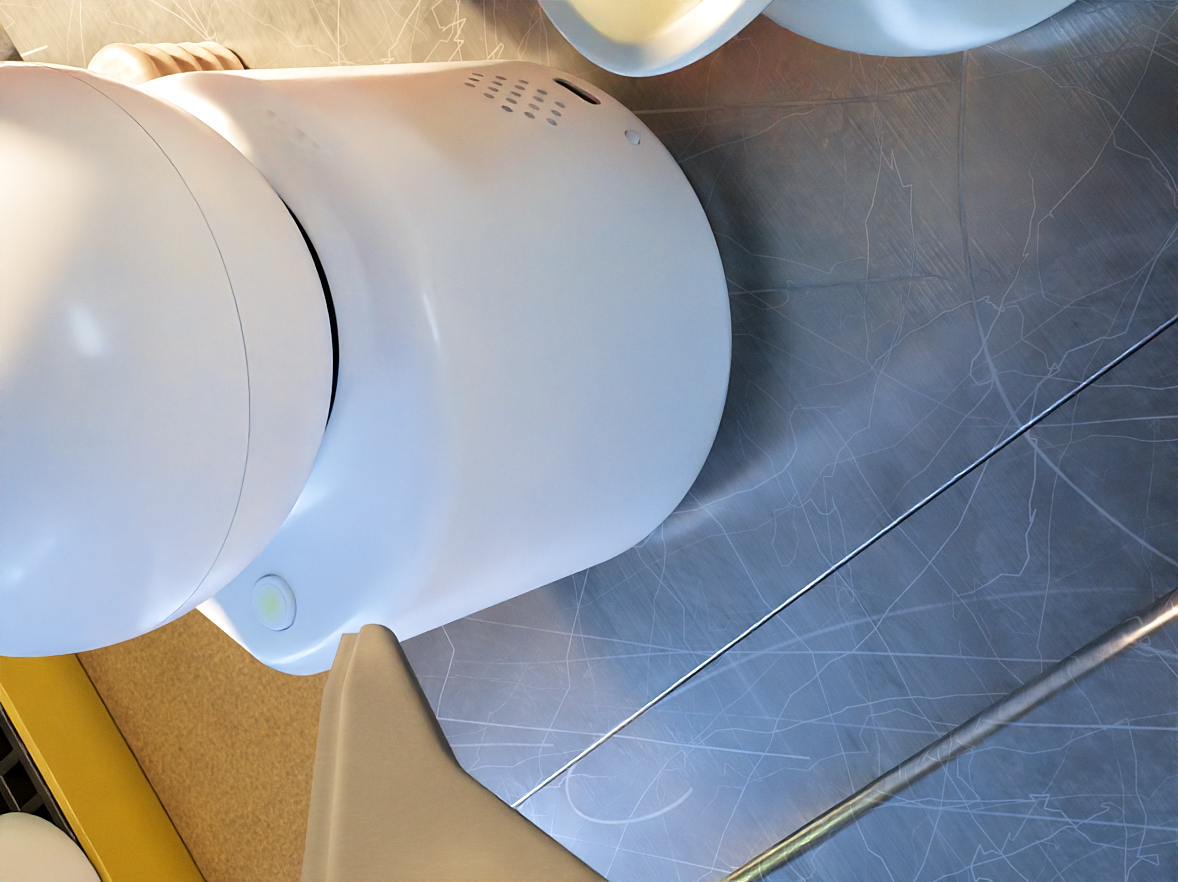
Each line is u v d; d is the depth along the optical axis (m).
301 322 0.257
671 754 0.371
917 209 0.323
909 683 0.340
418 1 0.373
